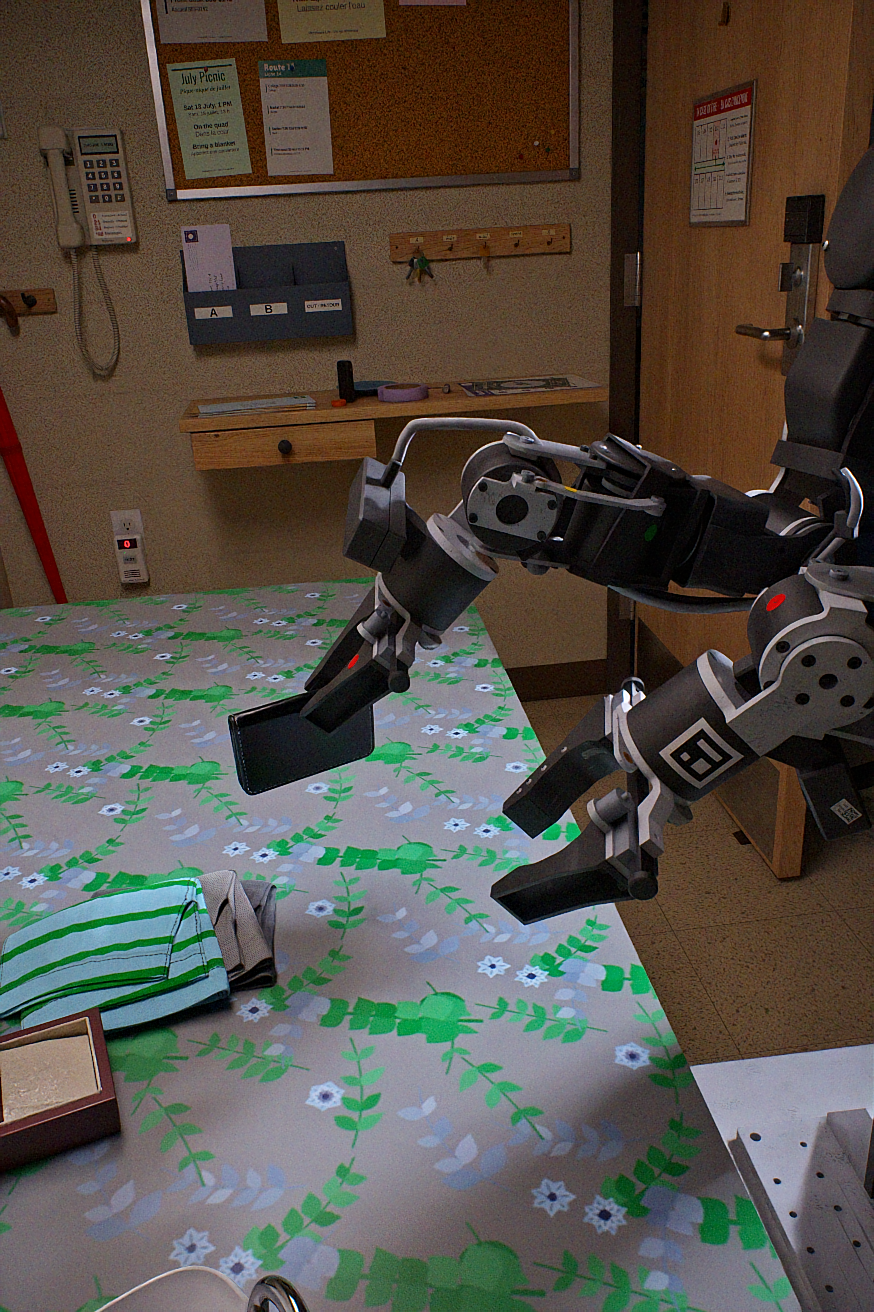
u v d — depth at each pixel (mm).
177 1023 605
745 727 471
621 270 2395
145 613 1283
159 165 2206
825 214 1547
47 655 1168
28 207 2205
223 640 1182
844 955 1774
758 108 1731
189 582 2552
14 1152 511
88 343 2319
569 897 516
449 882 721
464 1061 566
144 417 2393
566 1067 558
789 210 1601
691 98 2008
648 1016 590
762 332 1645
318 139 2214
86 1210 491
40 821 828
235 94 2164
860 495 655
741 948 1805
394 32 2159
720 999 1691
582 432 2537
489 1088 547
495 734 927
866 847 2069
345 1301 442
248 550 2540
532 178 2293
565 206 2339
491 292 2388
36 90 2127
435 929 674
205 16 2106
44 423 2370
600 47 2230
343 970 641
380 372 2423
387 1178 499
